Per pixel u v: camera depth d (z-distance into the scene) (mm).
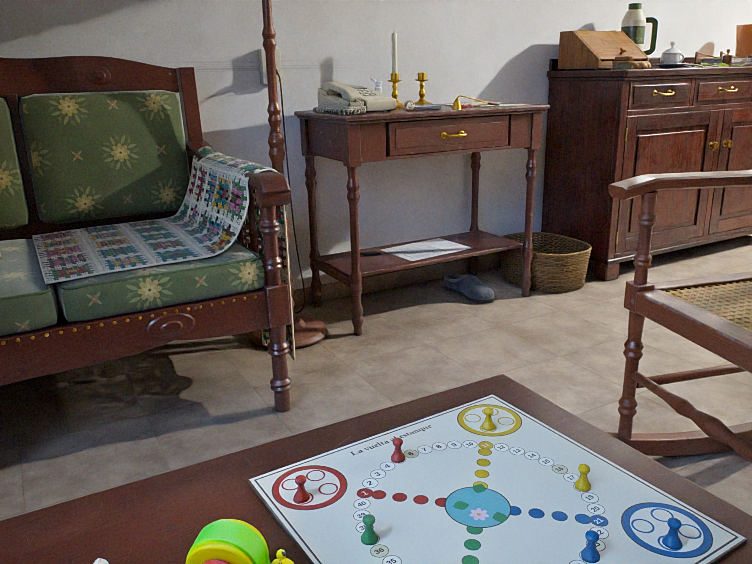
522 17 2792
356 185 2149
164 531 665
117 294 1508
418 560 611
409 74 2599
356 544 633
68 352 1484
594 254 2859
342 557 617
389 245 2656
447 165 2796
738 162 3071
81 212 1971
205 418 1776
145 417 1788
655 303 1304
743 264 3028
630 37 2926
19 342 1429
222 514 689
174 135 2067
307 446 811
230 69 2259
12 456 1617
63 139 1913
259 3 2251
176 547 643
